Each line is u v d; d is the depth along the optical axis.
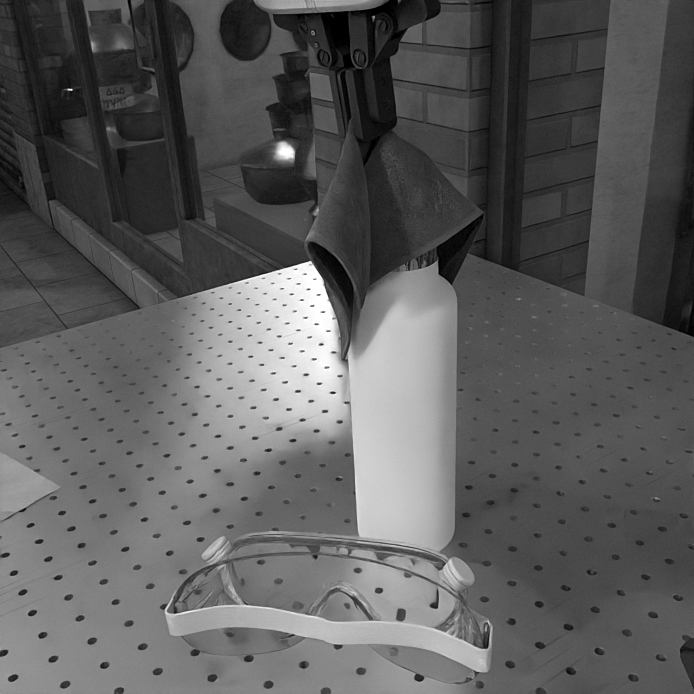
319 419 0.765
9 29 3.941
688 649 0.286
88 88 3.219
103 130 3.308
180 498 0.666
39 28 3.998
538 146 1.378
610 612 0.528
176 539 0.619
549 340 0.885
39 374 0.883
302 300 1.031
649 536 0.591
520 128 1.289
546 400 0.771
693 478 0.650
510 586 0.554
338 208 0.434
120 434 0.761
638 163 1.527
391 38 0.426
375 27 0.421
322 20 0.435
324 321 0.964
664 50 1.454
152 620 0.545
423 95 1.358
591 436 0.712
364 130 0.453
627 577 0.555
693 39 1.483
